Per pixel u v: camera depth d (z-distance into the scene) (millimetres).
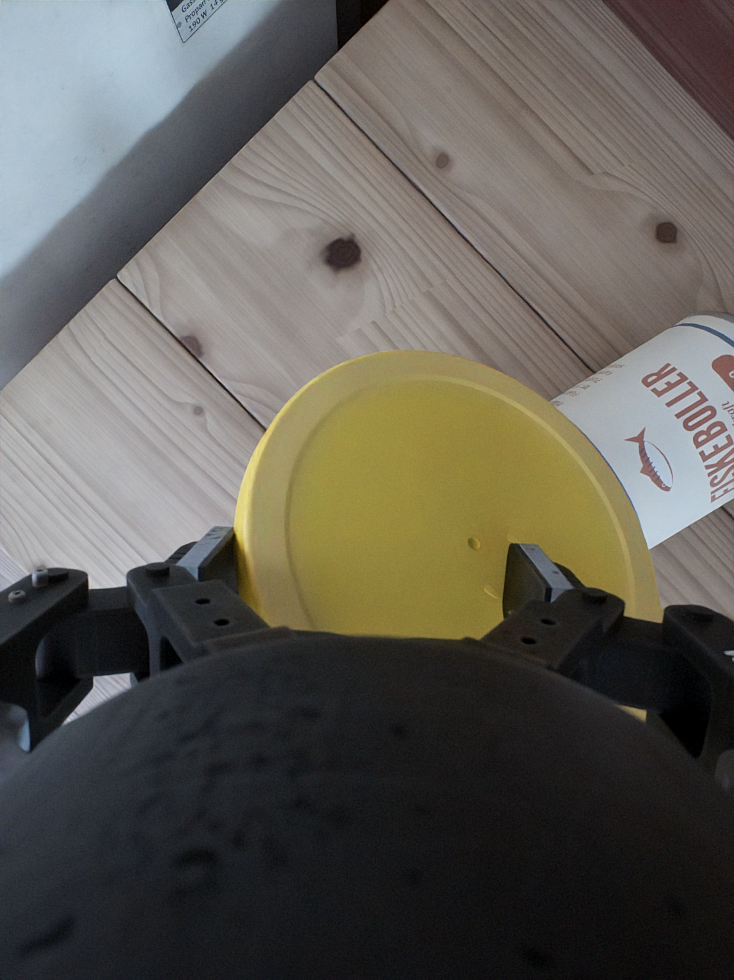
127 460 399
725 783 83
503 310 397
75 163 377
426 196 396
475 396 202
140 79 364
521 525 188
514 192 394
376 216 394
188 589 105
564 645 91
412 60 390
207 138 458
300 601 151
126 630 121
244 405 399
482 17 389
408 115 391
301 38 451
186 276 394
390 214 394
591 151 393
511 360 398
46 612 106
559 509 196
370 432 181
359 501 170
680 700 117
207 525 401
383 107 391
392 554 167
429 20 389
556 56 391
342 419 179
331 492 167
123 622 121
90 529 400
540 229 395
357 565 162
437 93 391
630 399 311
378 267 395
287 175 392
